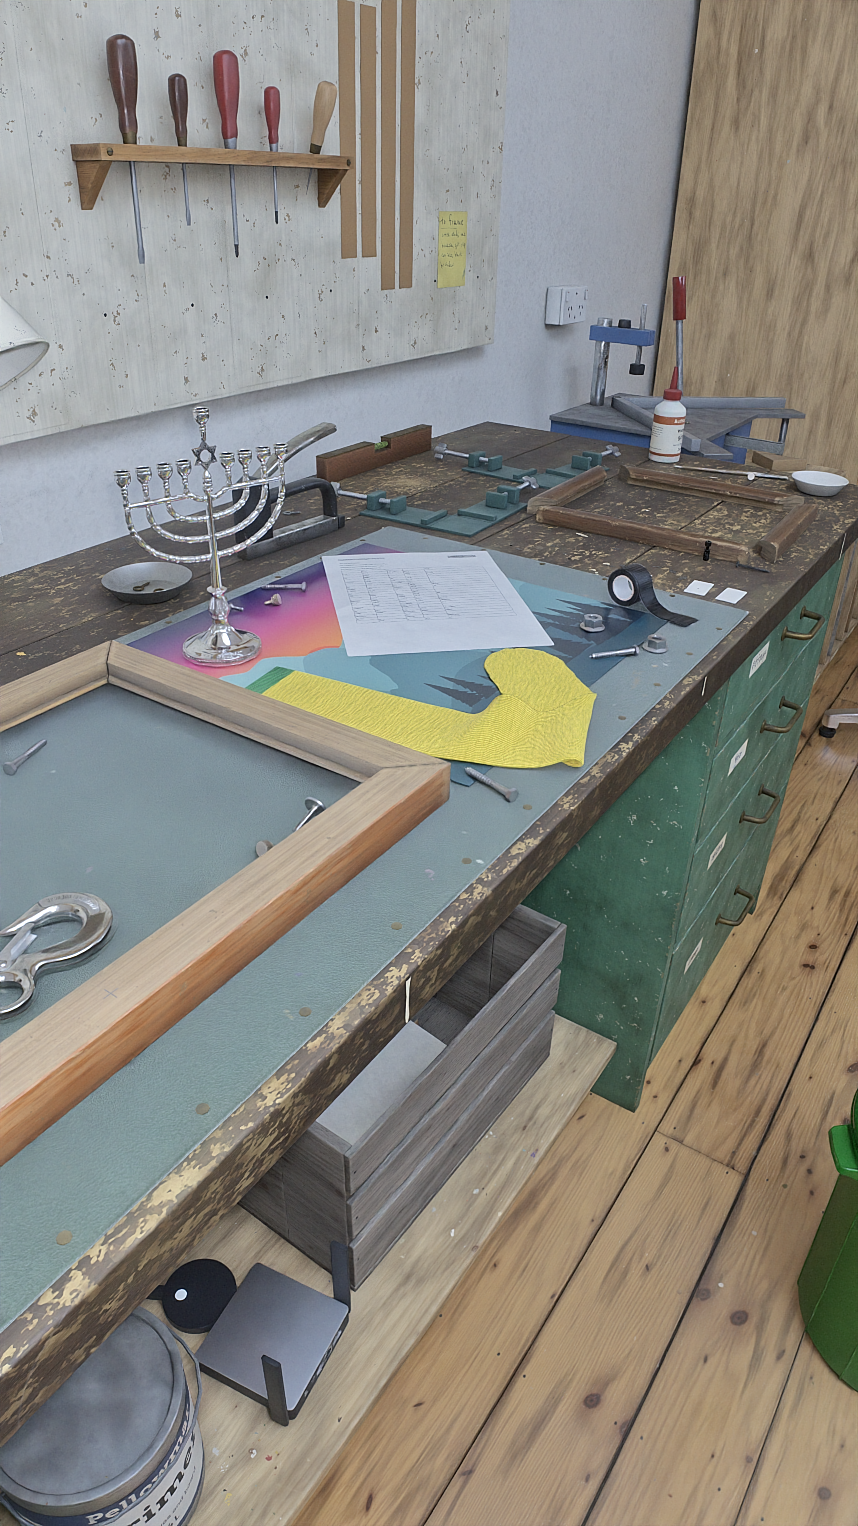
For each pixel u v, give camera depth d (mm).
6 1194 431
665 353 2535
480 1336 1251
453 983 1535
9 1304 387
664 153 2265
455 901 628
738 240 2315
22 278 1009
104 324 1113
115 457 1230
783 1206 1425
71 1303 393
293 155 1205
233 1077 494
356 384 1587
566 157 1906
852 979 1851
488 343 1816
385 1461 1116
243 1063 502
